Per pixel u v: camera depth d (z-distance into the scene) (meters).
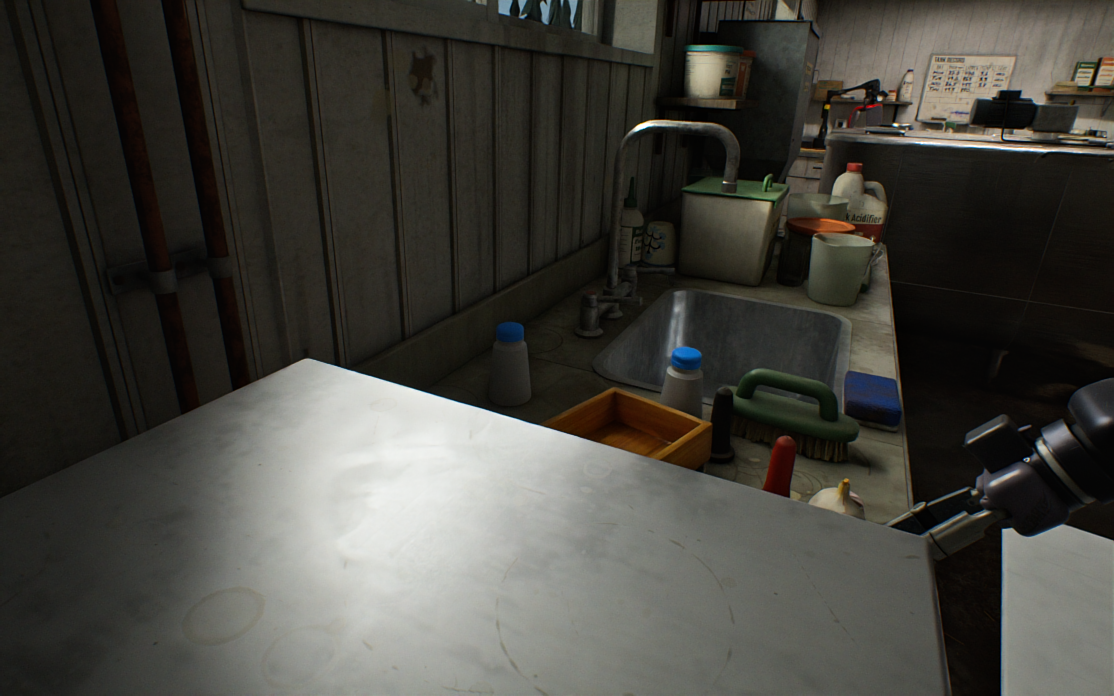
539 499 0.266
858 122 5.117
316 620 0.202
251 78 0.560
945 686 0.189
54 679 0.179
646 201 1.737
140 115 0.484
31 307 0.441
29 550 0.226
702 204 1.388
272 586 0.215
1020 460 0.337
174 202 0.521
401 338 0.837
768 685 0.187
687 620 0.208
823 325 1.253
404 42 0.737
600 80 1.287
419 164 0.804
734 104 1.538
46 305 0.449
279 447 0.295
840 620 0.211
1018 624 0.555
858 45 4.949
